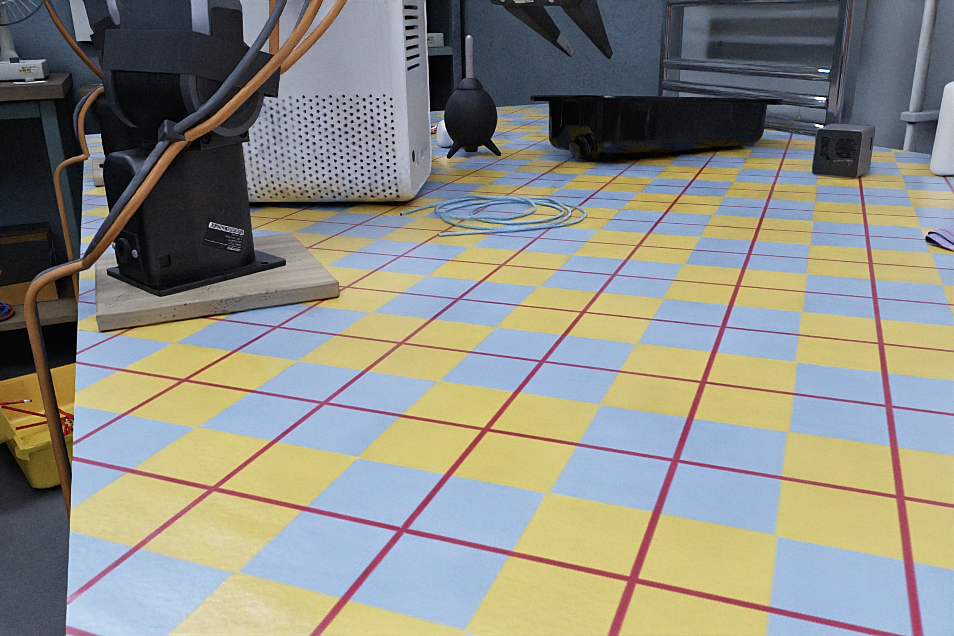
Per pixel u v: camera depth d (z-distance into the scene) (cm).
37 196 298.5
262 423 38.9
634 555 28.9
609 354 45.8
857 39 128.2
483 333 49.3
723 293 55.2
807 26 147.2
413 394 41.6
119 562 29.2
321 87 77.2
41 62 250.9
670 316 51.3
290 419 39.3
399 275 60.7
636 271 60.3
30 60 263.1
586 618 25.9
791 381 42.0
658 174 95.6
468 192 88.4
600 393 41.2
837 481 33.1
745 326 49.4
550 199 81.9
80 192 296.8
